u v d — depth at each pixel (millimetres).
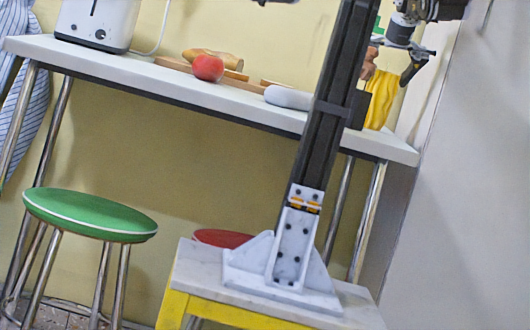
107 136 2594
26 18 2455
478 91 2119
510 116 2125
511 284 2173
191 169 2605
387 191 2435
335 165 2602
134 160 2602
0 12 2411
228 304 1665
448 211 2152
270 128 2013
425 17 1913
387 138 2127
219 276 1753
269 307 1661
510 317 2182
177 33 2560
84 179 2609
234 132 2592
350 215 2619
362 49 1750
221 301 1658
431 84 2255
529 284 2173
